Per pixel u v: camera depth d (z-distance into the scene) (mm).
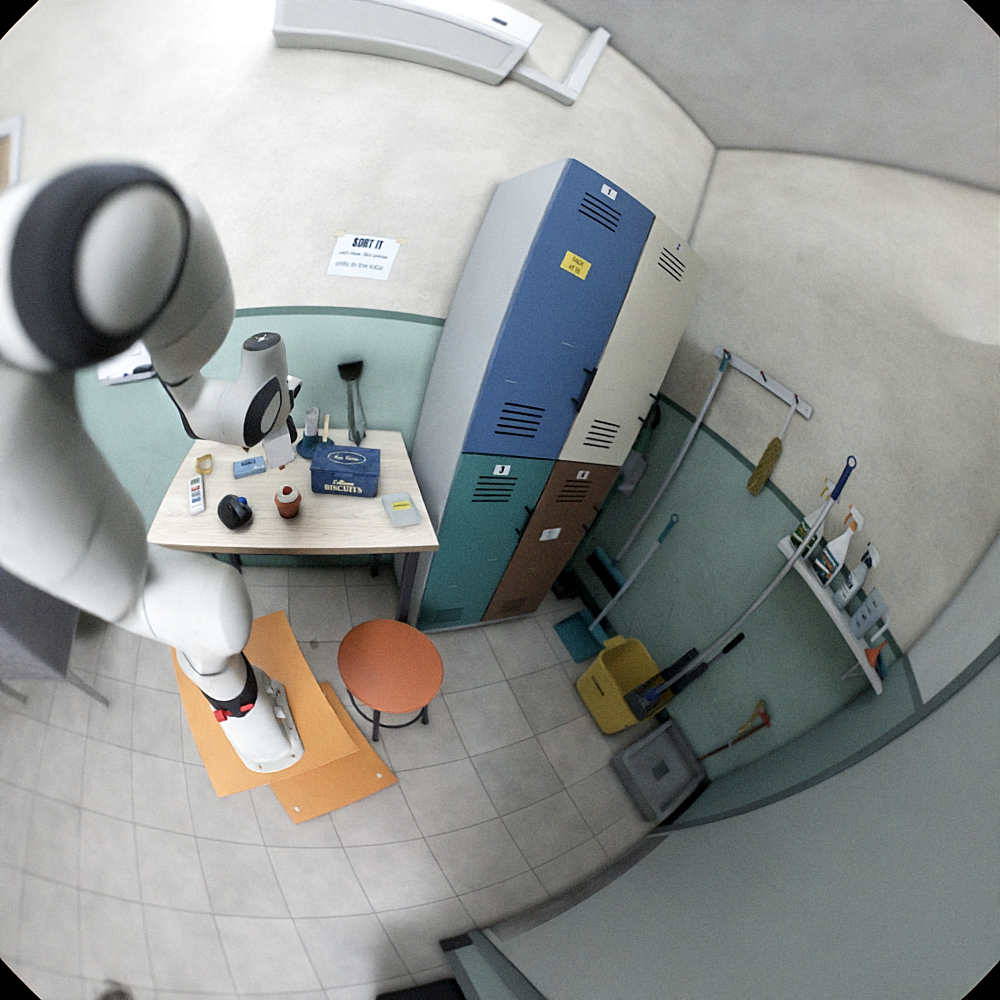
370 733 905
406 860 490
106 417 437
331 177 476
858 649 380
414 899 343
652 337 822
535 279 610
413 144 489
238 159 242
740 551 1025
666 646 1304
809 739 467
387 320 918
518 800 824
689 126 480
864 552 508
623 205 512
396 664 785
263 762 282
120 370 403
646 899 235
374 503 843
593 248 588
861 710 301
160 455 708
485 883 464
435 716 1065
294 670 475
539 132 545
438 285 905
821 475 697
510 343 698
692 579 1227
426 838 598
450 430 912
